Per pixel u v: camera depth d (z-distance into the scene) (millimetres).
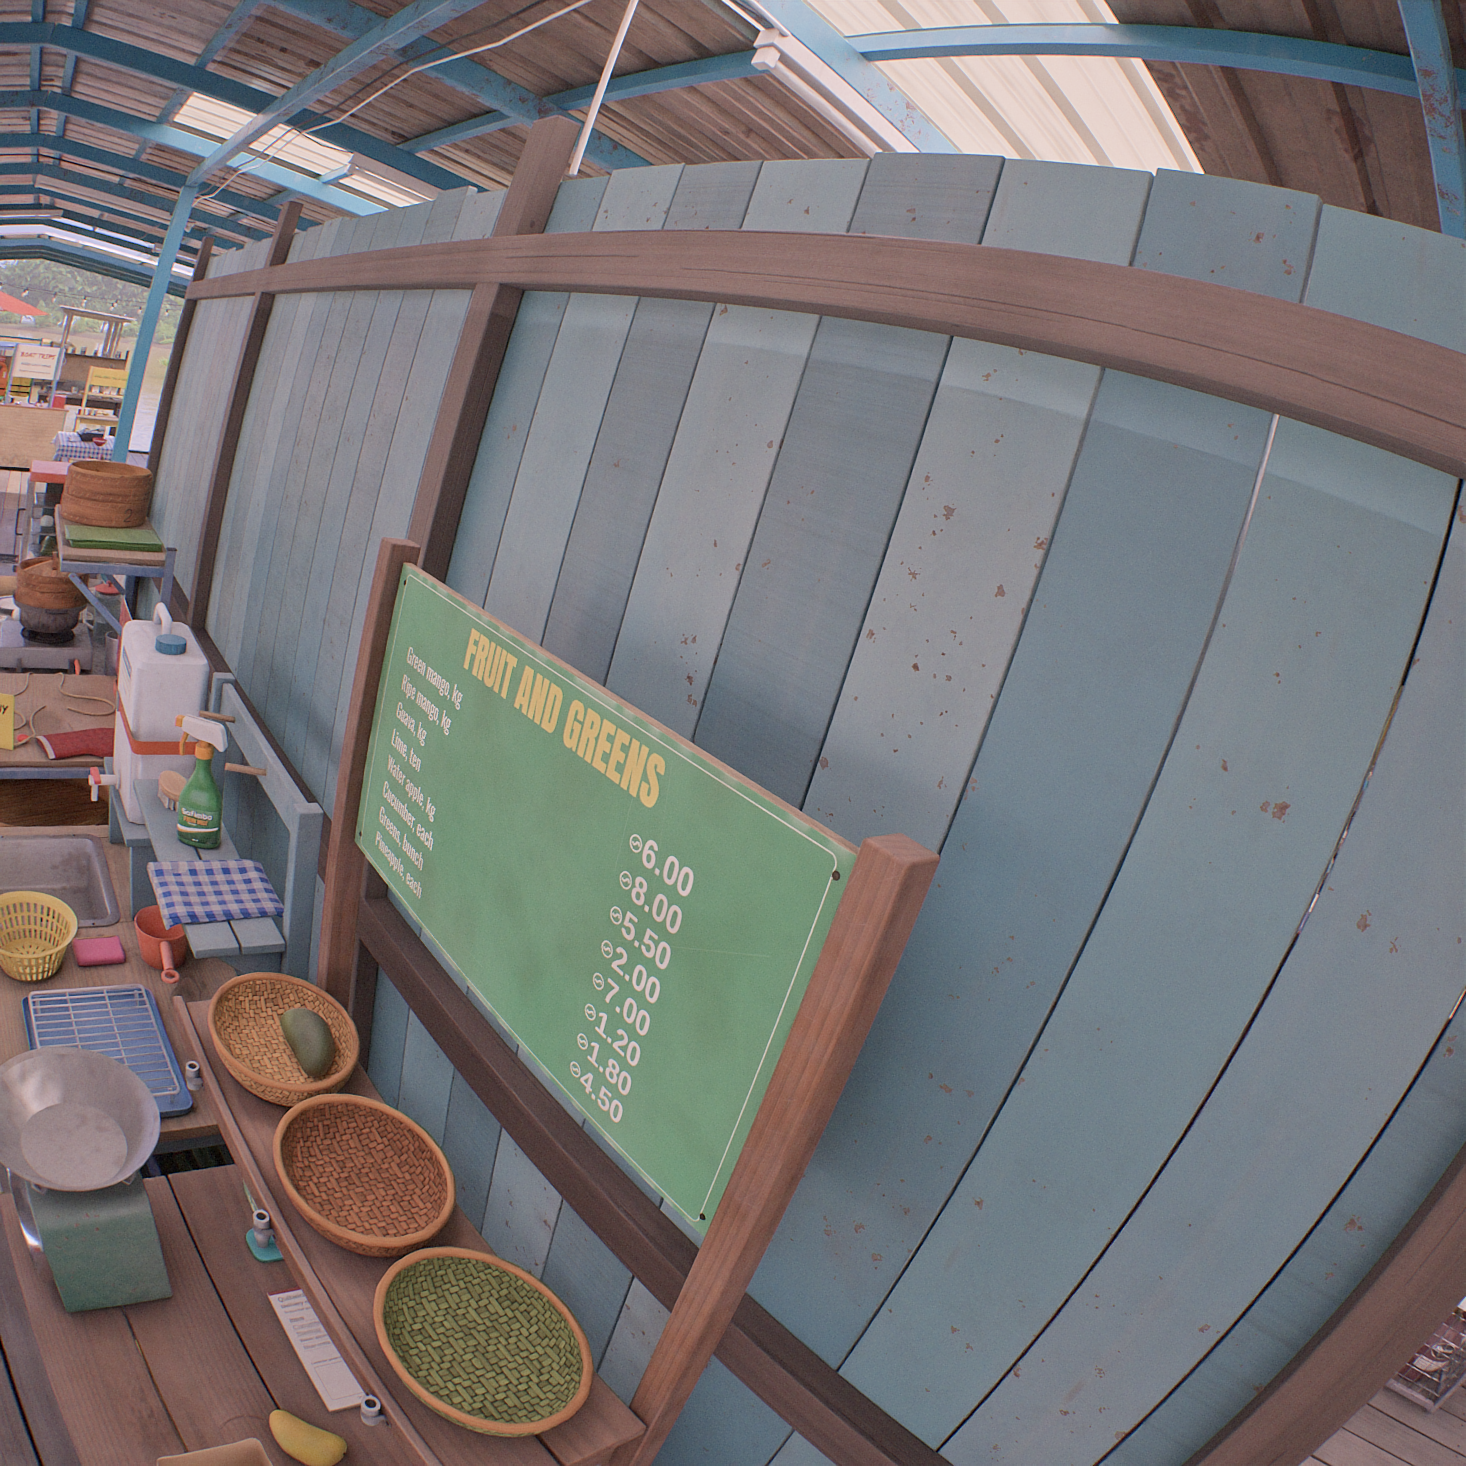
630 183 1009
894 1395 728
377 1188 885
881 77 1437
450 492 1214
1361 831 500
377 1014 1451
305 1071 995
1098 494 632
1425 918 465
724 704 888
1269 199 517
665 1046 704
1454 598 455
